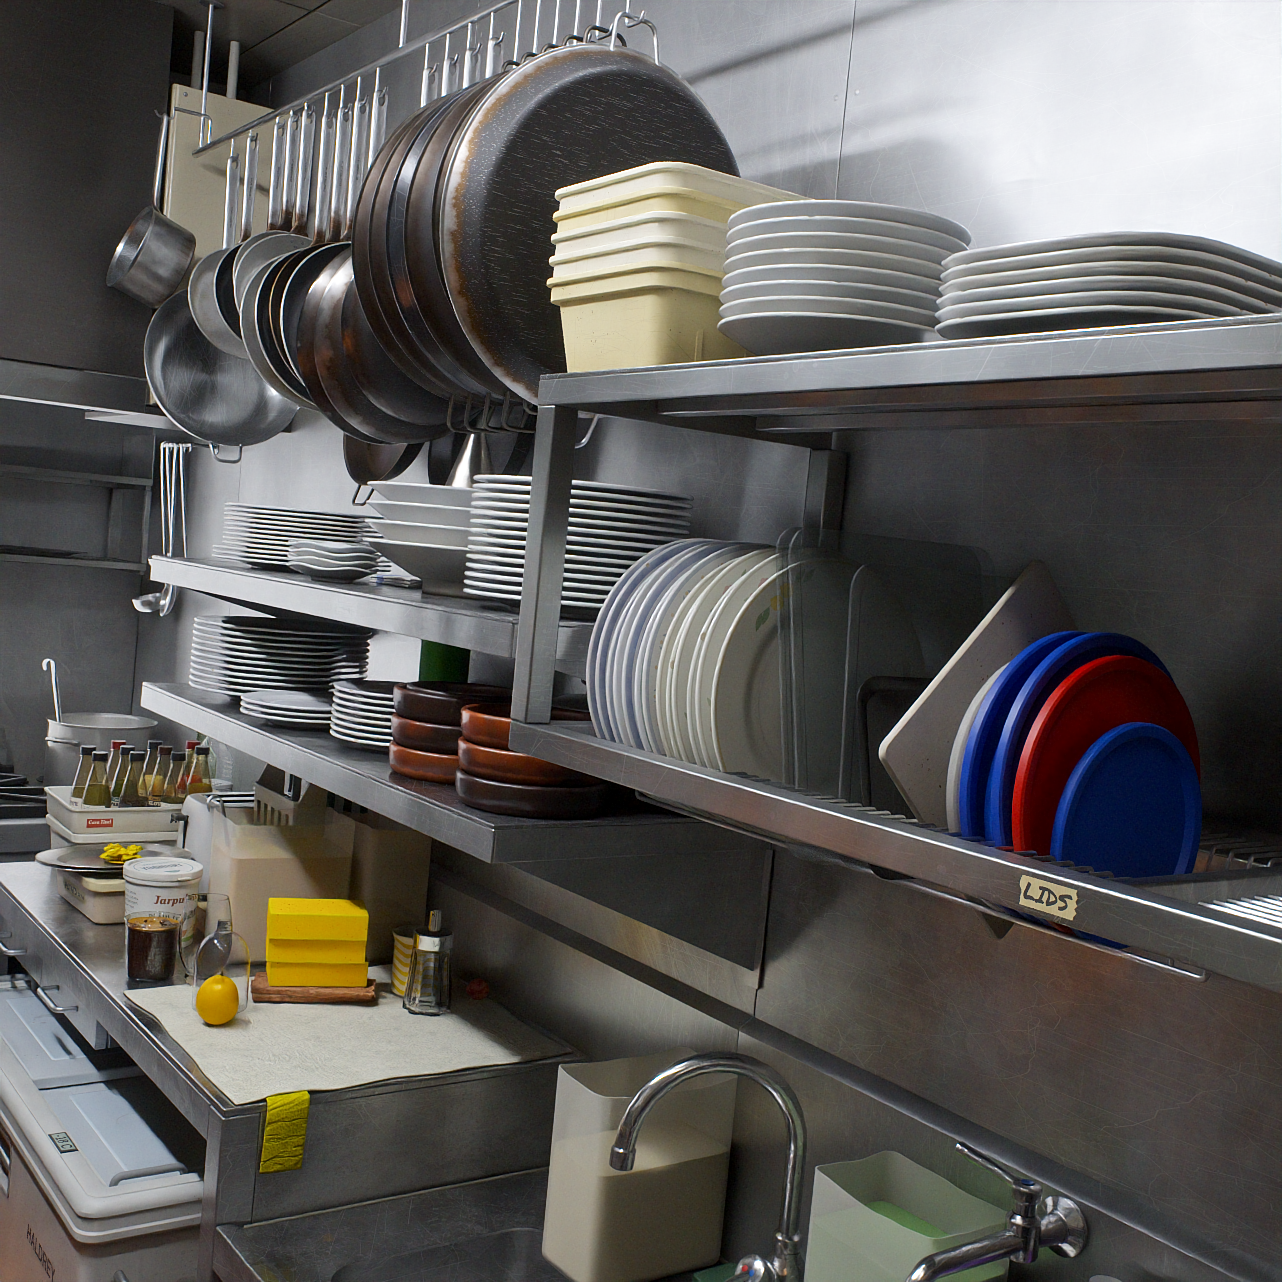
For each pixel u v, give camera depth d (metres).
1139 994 1.465
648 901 1.820
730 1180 1.920
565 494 1.599
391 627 1.905
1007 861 1.060
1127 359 0.992
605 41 2.322
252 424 2.941
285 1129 1.904
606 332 1.546
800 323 1.312
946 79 1.729
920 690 1.422
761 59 2.007
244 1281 1.783
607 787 1.797
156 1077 2.074
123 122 3.017
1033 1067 1.566
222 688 2.639
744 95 2.033
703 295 1.487
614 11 2.305
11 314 2.931
